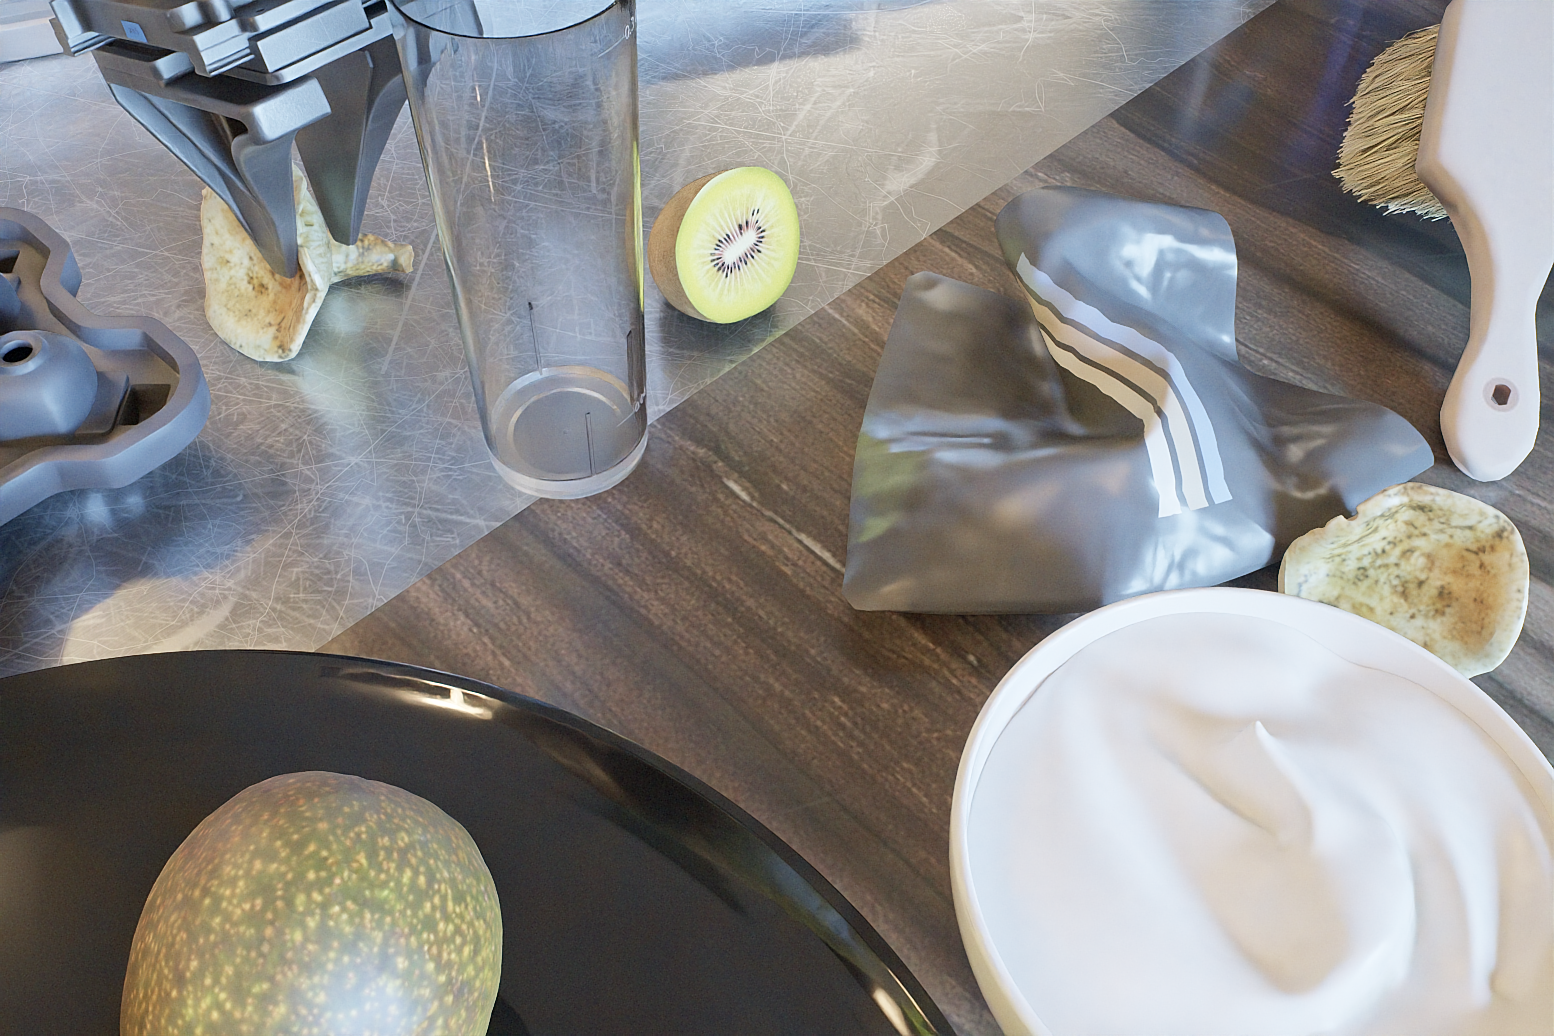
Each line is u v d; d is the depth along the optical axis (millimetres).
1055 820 333
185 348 445
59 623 422
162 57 393
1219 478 422
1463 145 492
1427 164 498
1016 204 471
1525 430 469
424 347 496
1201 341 490
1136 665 358
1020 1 640
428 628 425
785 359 498
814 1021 349
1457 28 503
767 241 500
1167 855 333
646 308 512
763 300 502
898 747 406
